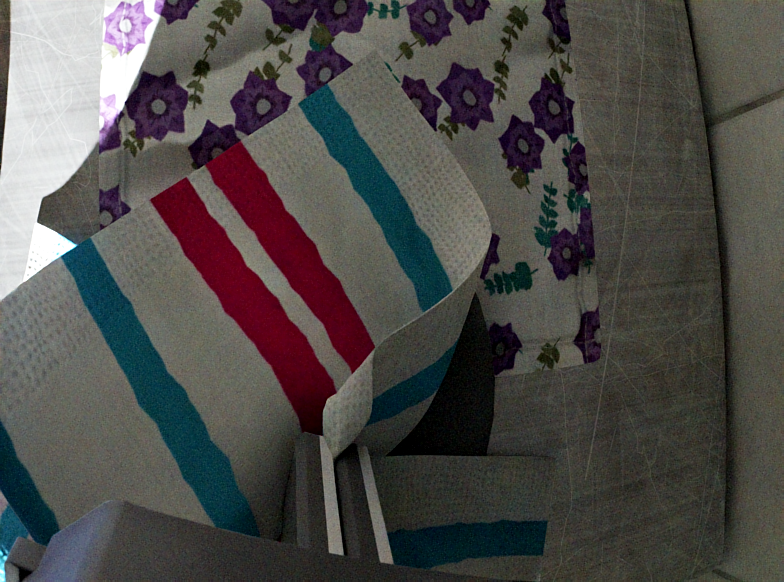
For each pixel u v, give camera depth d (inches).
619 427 8.99
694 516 9.35
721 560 9.51
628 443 9.03
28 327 4.89
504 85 8.70
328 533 4.44
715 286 9.60
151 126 7.48
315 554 3.48
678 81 9.60
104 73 7.34
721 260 10.10
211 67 7.70
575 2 9.13
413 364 6.52
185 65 7.61
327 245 7.48
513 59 8.76
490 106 8.63
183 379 6.01
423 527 7.65
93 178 7.30
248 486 5.82
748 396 9.47
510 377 8.57
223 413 5.96
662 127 9.44
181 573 2.97
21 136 7.06
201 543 3.23
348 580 3.37
